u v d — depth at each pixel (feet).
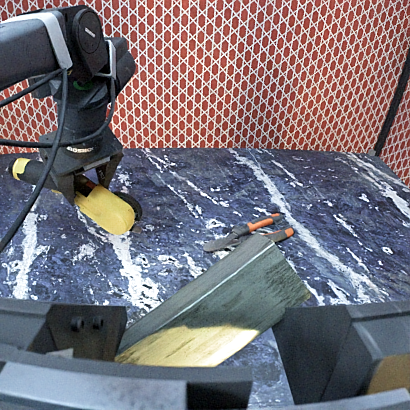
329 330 0.278
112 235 1.849
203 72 2.331
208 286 0.456
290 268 0.438
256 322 0.441
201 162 2.596
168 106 2.505
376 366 0.198
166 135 2.691
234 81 2.405
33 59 0.636
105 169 1.416
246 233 1.884
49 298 1.447
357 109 2.649
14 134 2.482
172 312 0.457
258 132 2.755
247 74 2.371
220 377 0.176
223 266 0.496
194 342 0.438
